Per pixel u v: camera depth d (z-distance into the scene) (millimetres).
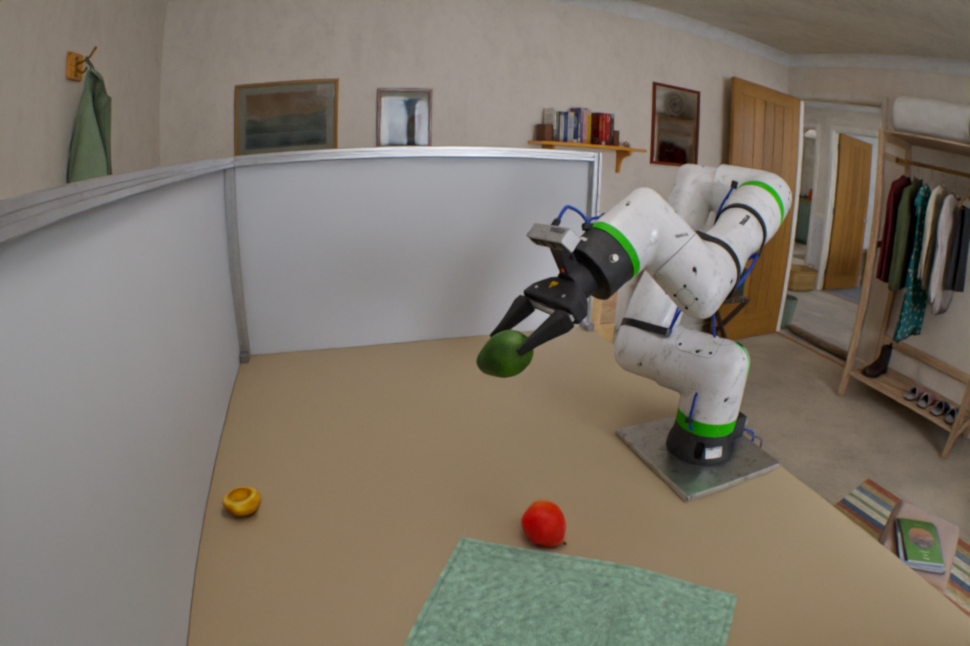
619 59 2899
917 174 2401
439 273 1621
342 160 1418
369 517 861
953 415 2058
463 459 1051
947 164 2140
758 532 795
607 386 1384
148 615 441
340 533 814
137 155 1907
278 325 1512
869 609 558
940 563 974
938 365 2354
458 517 875
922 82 2160
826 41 2539
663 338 1034
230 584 662
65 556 302
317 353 1548
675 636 596
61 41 990
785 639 553
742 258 802
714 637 582
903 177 2288
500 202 1607
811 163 8919
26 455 279
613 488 955
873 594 585
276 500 879
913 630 480
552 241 709
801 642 539
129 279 577
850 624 542
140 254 624
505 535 832
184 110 2233
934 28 1534
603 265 731
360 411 1224
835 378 3062
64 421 359
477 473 1005
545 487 963
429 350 1599
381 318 1609
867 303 2986
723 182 1038
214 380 1076
